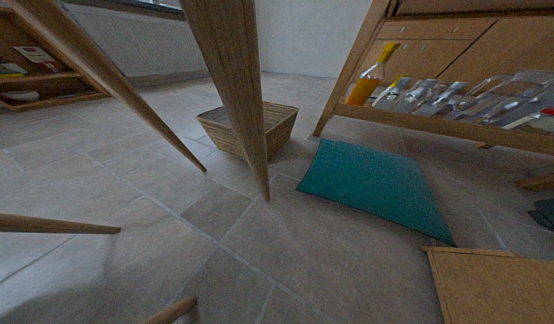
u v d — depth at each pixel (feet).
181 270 0.905
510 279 0.616
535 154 2.117
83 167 1.620
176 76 5.480
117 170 1.598
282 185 1.494
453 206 1.348
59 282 0.843
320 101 3.988
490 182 1.619
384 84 5.909
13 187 1.374
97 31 3.316
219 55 0.232
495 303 0.618
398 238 1.100
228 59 0.237
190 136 2.242
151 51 4.283
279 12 6.330
